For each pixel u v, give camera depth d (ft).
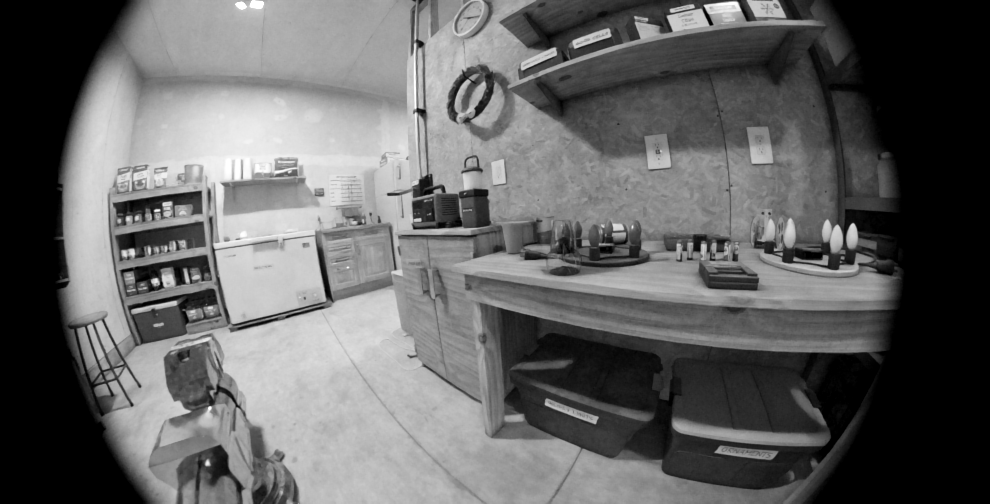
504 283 1.785
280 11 3.444
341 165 9.456
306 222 8.370
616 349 2.509
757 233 1.253
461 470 1.854
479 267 1.904
